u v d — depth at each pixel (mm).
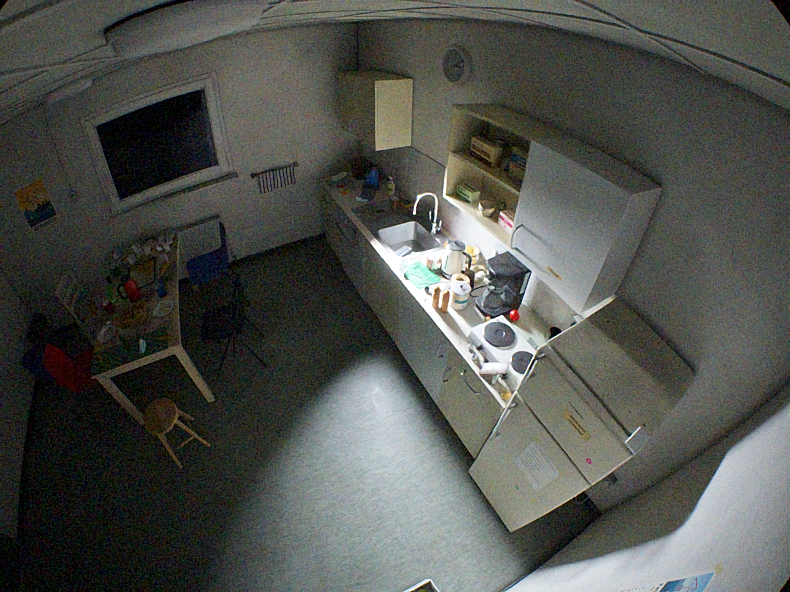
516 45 1392
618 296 1443
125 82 2018
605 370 1127
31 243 2262
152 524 1756
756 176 661
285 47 2566
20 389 2093
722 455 833
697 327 1061
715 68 499
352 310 3345
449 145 1803
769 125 548
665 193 1047
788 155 525
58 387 2458
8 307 2189
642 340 1223
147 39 375
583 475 1130
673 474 1228
